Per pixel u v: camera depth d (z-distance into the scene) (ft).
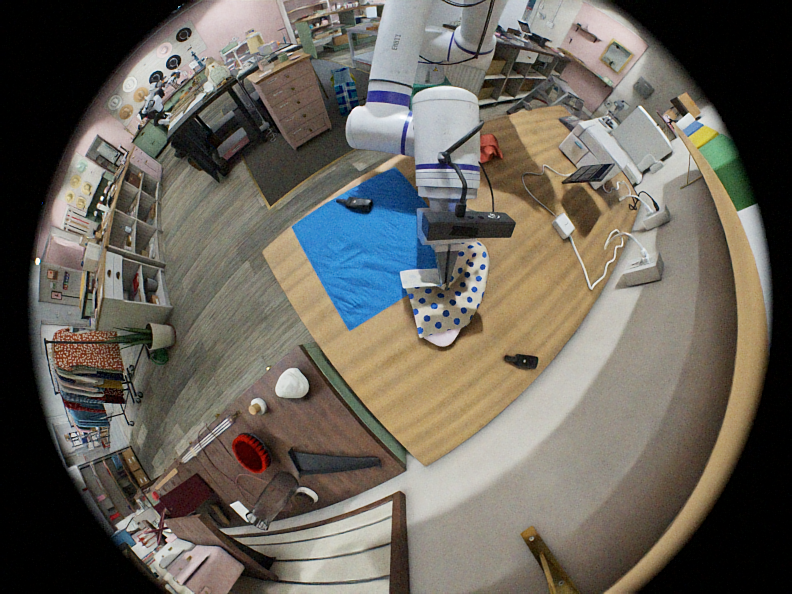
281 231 4.560
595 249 1.512
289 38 4.914
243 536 0.970
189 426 4.015
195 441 1.422
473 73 3.511
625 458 0.361
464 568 0.386
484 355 1.424
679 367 0.349
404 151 1.102
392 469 1.462
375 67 0.675
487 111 5.040
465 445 1.346
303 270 1.470
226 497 1.348
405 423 1.379
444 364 1.418
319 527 1.035
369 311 1.440
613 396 0.680
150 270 3.801
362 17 5.213
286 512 1.374
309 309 1.446
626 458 0.357
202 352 4.269
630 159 2.126
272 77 2.152
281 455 1.456
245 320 4.364
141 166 3.078
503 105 5.122
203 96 1.905
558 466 0.638
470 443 1.330
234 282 4.446
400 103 0.869
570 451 0.658
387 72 0.686
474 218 0.756
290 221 4.583
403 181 1.531
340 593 0.330
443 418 1.383
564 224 1.440
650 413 0.391
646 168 1.876
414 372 1.412
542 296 1.463
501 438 1.153
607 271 1.494
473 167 0.767
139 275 3.210
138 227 3.317
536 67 3.619
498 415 1.408
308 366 1.538
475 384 1.405
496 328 1.441
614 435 0.505
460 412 1.386
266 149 4.847
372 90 0.800
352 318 1.435
